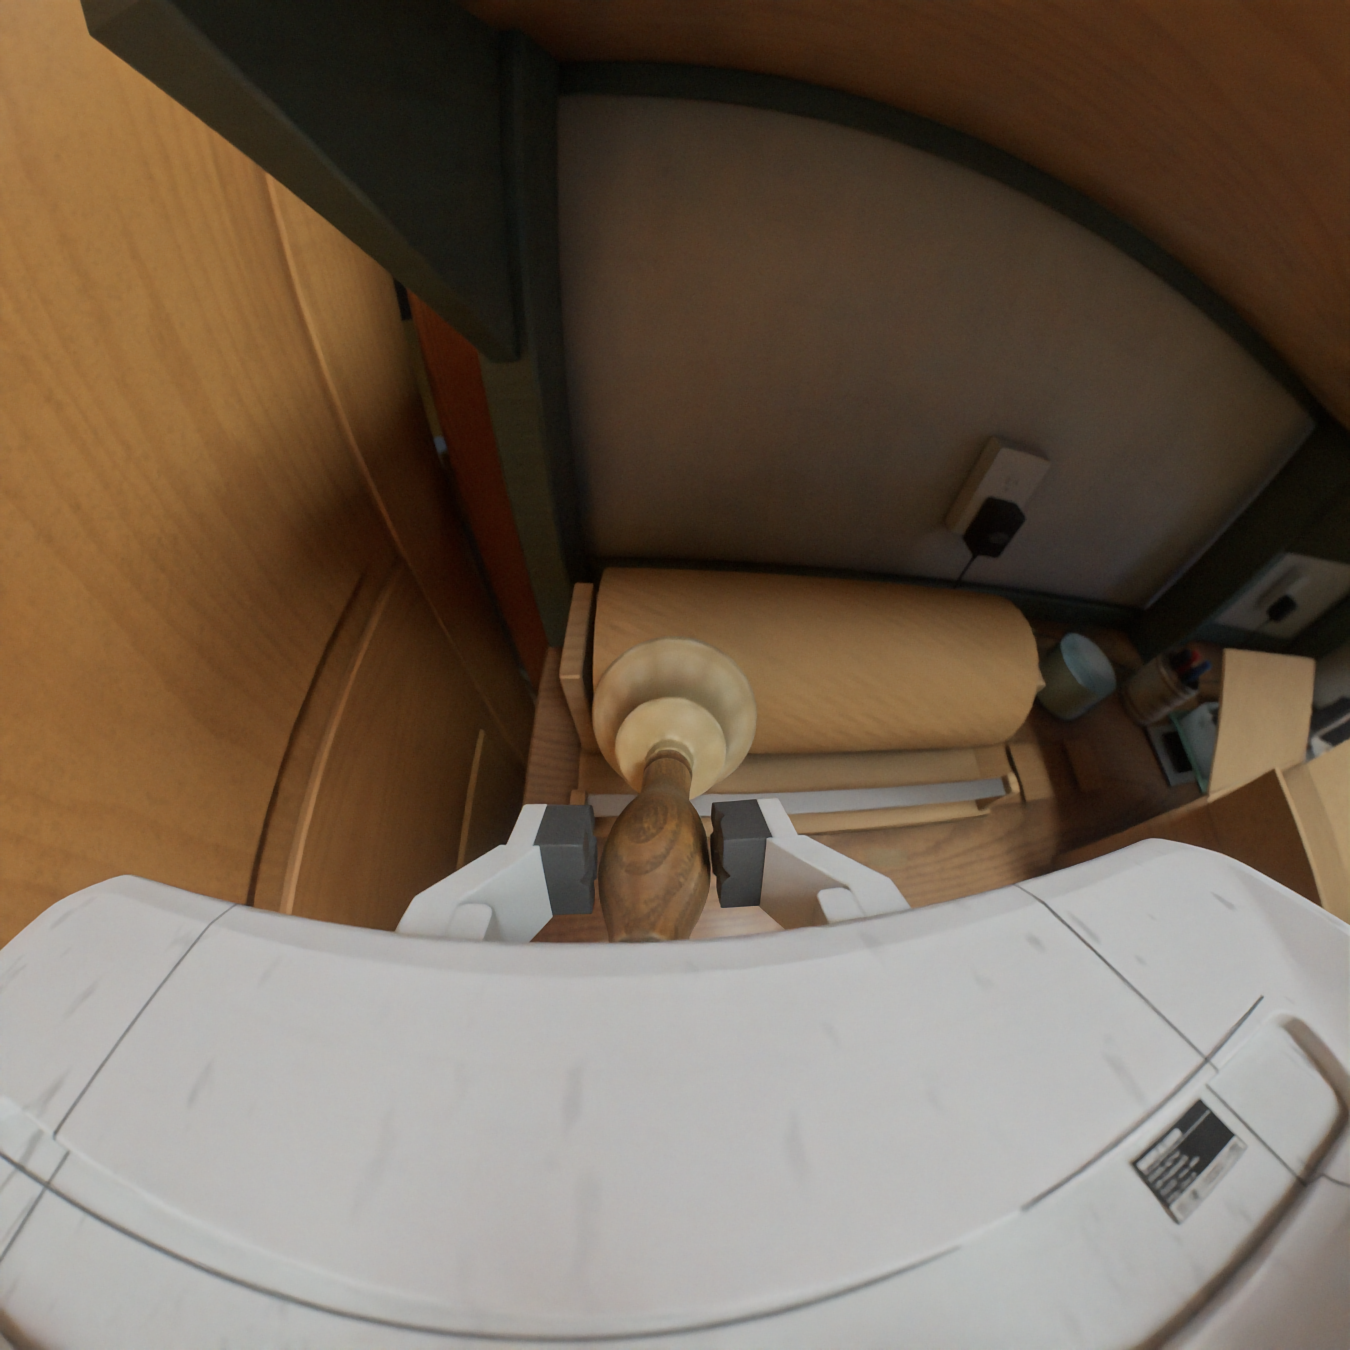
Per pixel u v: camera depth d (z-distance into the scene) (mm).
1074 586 594
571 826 83
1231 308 205
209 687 146
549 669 476
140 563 102
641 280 273
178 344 91
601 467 419
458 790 456
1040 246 228
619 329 306
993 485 417
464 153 103
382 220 81
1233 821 208
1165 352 278
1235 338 229
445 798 422
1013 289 265
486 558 483
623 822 101
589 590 347
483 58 78
